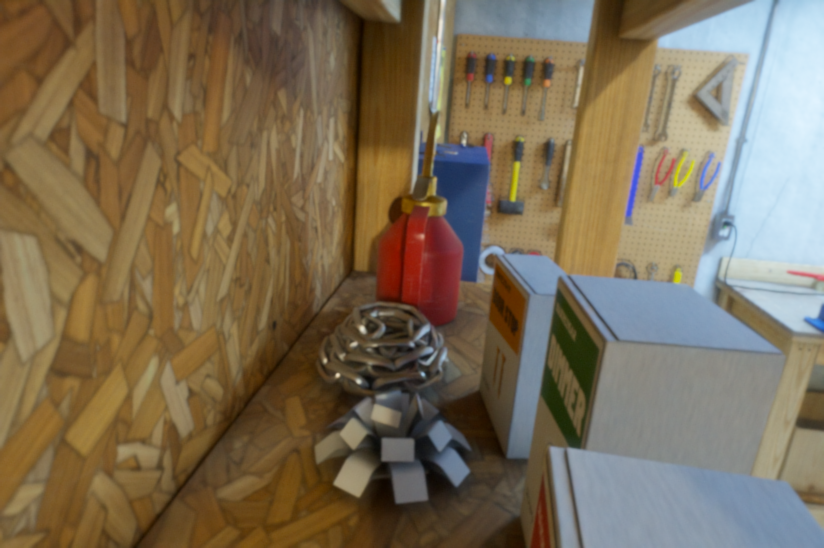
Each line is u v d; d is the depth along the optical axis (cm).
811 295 219.8
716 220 229.5
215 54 26.8
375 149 60.1
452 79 225.9
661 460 17.9
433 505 27.4
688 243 233.0
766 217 228.8
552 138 219.8
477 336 48.1
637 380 17.1
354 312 39.3
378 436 30.1
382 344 36.5
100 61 18.8
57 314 18.0
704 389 17.1
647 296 21.1
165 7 22.3
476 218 98.2
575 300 20.5
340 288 57.6
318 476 28.8
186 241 25.9
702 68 212.7
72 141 17.9
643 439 17.7
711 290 240.2
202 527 24.9
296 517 25.9
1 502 16.5
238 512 25.9
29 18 15.7
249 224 33.2
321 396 36.5
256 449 30.6
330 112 48.9
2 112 15.1
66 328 18.5
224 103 28.3
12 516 17.0
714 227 230.6
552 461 11.6
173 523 25.0
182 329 26.4
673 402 17.3
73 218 18.3
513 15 216.5
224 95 28.2
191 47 24.6
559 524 9.8
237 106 29.9
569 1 212.9
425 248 46.8
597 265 61.3
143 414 23.8
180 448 27.4
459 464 29.0
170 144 23.7
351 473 27.4
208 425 30.4
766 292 219.1
